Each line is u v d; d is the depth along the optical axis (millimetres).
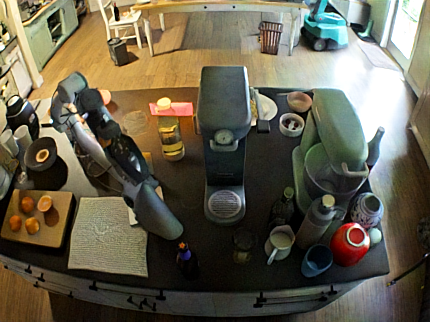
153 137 1233
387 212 1914
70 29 4183
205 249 902
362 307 1463
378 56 3487
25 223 899
